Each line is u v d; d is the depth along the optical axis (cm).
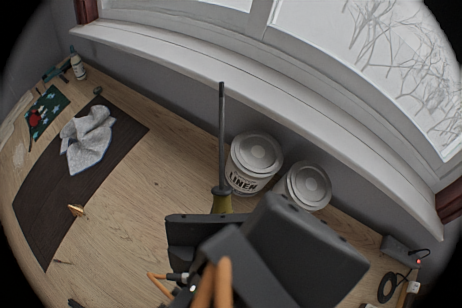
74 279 24.6
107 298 25.2
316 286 5.8
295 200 32.7
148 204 39.3
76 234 30.9
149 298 28.2
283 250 6.2
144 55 35.6
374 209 42.8
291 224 6.3
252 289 5.2
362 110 32.5
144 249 33.9
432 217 25.3
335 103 35.4
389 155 31.8
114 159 42.9
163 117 52.3
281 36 31.7
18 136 37.0
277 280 6.1
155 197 40.5
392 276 34.8
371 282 34.6
